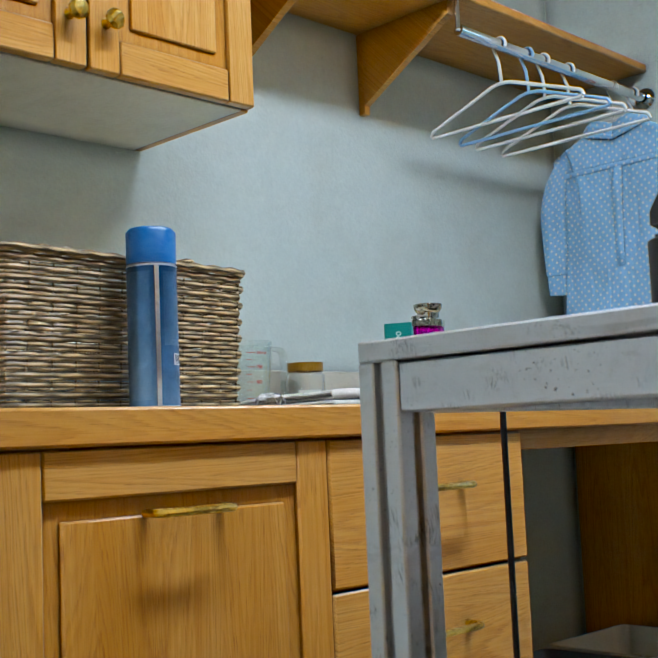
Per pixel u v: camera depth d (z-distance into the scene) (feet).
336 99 8.187
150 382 4.377
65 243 6.421
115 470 4.032
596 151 9.221
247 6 6.137
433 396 2.546
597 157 9.210
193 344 4.904
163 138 6.594
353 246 8.159
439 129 8.440
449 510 5.352
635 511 9.416
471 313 9.089
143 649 4.049
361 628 4.847
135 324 4.416
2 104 5.823
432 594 2.633
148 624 4.075
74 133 6.411
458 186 9.134
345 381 7.863
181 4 5.810
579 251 9.297
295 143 7.838
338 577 4.779
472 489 5.494
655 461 9.304
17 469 3.756
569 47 8.870
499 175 9.563
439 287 8.826
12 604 3.694
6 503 3.715
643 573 9.341
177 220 7.020
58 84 5.543
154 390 4.375
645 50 9.593
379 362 2.701
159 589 4.125
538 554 9.418
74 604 3.866
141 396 4.379
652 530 9.299
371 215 8.335
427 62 9.005
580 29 10.064
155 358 4.389
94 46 5.385
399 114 8.686
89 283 4.490
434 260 8.815
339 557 4.795
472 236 9.202
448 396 2.512
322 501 4.756
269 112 7.687
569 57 9.109
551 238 9.500
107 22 5.361
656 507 9.281
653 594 9.270
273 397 4.901
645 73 9.584
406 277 8.551
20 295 4.238
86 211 6.544
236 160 7.425
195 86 5.814
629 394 2.171
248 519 4.463
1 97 5.708
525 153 9.880
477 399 2.450
